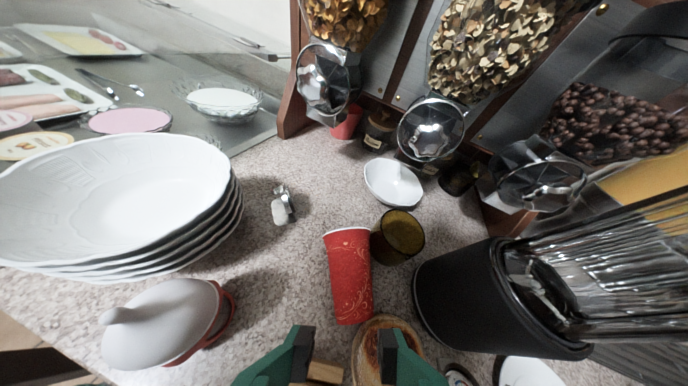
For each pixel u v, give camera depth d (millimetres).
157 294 108
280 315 187
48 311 136
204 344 139
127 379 128
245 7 457
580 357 111
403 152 271
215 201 147
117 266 125
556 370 236
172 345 102
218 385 141
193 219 132
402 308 232
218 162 187
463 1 153
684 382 284
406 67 275
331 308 207
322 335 187
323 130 500
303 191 320
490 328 140
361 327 188
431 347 211
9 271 142
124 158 163
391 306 230
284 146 393
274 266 219
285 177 329
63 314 138
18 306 132
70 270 99
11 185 110
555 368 237
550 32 135
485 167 499
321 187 341
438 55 182
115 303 153
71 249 111
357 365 158
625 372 267
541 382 211
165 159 183
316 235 267
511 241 175
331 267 203
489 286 141
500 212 402
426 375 65
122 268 117
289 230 259
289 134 416
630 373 267
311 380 156
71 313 140
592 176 431
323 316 199
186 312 110
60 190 130
